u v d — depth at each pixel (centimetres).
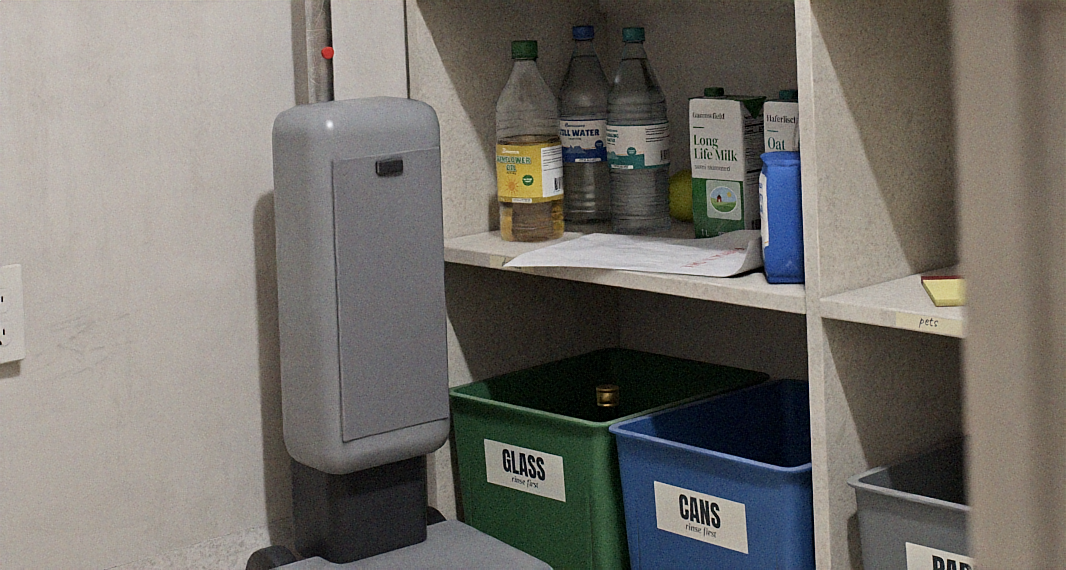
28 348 235.6
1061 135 16.9
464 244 269.2
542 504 259.4
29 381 235.7
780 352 274.9
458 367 276.1
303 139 240.7
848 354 224.5
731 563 234.2
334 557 245.7
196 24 251.8
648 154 270.8
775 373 275.8
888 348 229.6
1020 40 16.8
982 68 16.9
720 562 235.6
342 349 240.3
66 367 239.1
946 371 237.4
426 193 247.8
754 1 272.3
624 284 243.4
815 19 220.6
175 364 249.6
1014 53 16.8
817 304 221.5
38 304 236.5
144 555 246.4
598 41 295.1
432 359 248.9
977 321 17.1
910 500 213.1
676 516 240.4
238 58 256.2
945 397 237.2
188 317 250.9
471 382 275.9
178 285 249.9
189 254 251.0
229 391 255.1
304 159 240.8
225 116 254.8
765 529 229.4
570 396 287.7
